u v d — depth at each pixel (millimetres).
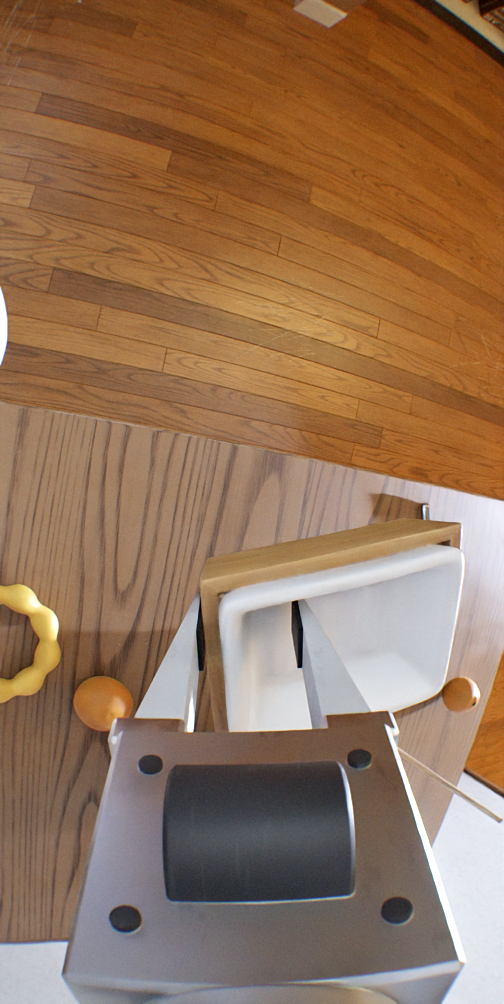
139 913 89
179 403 1310
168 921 89
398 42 1394
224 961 81
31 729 492
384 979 76
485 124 1612
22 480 456
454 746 798
